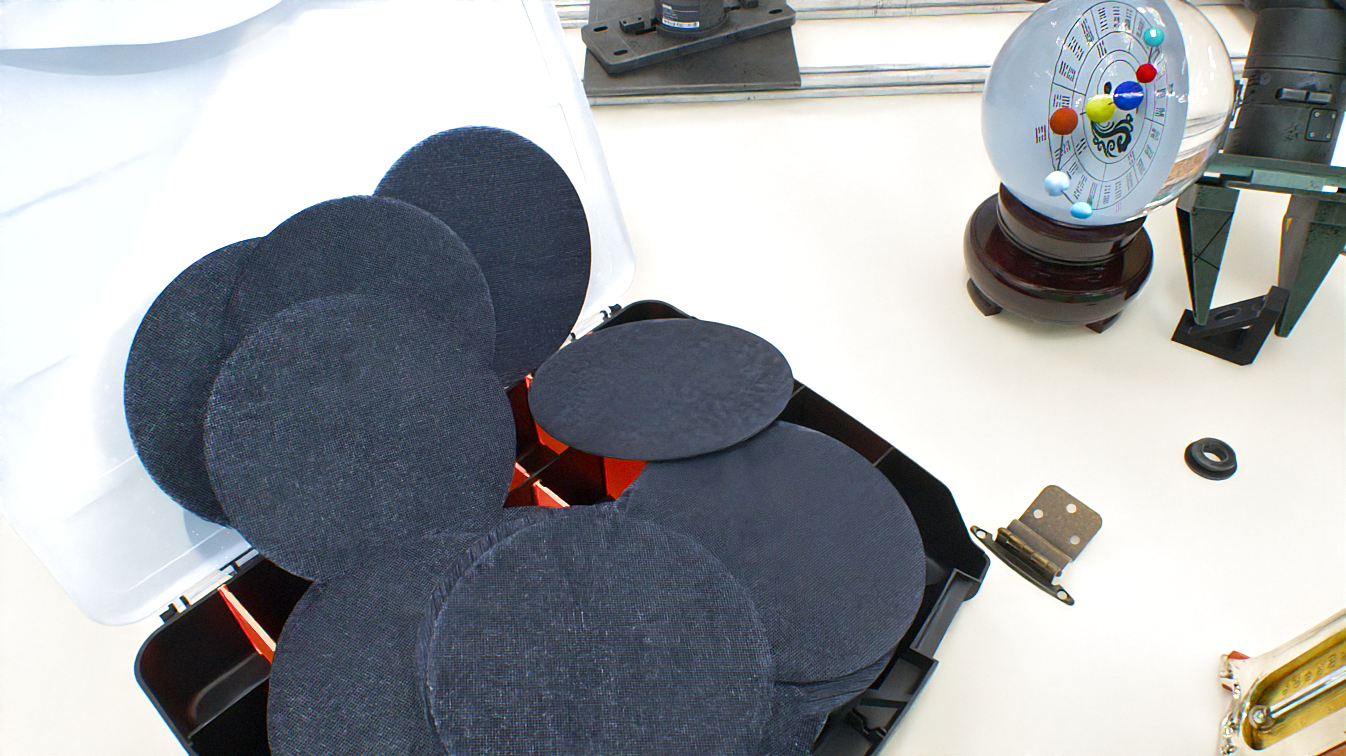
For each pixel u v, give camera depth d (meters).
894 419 0.650
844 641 0.462
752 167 0.836
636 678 0.434
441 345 0.528
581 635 0.443
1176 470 0.616
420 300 0.544
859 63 0.940
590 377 0.579
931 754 0.503
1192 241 0.655
